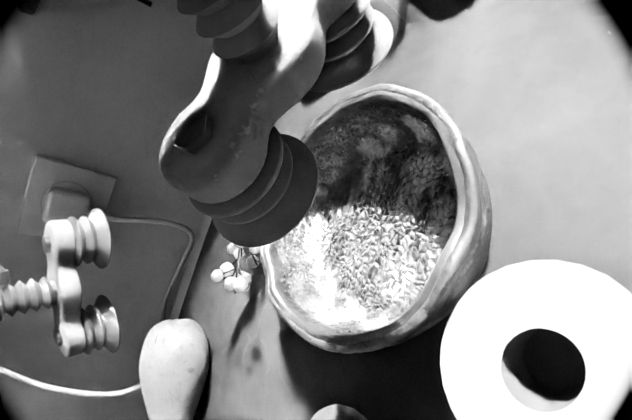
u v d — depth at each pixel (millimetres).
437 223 151
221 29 54
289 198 74
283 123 296
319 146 196
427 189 160
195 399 272
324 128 184
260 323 252
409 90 138
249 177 62
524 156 134
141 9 304
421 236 157
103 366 390
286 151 74
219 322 301
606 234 105
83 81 295
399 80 199
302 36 61
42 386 292
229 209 67
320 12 67
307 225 214
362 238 184
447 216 148
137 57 317
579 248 111
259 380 237
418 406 144
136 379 423
